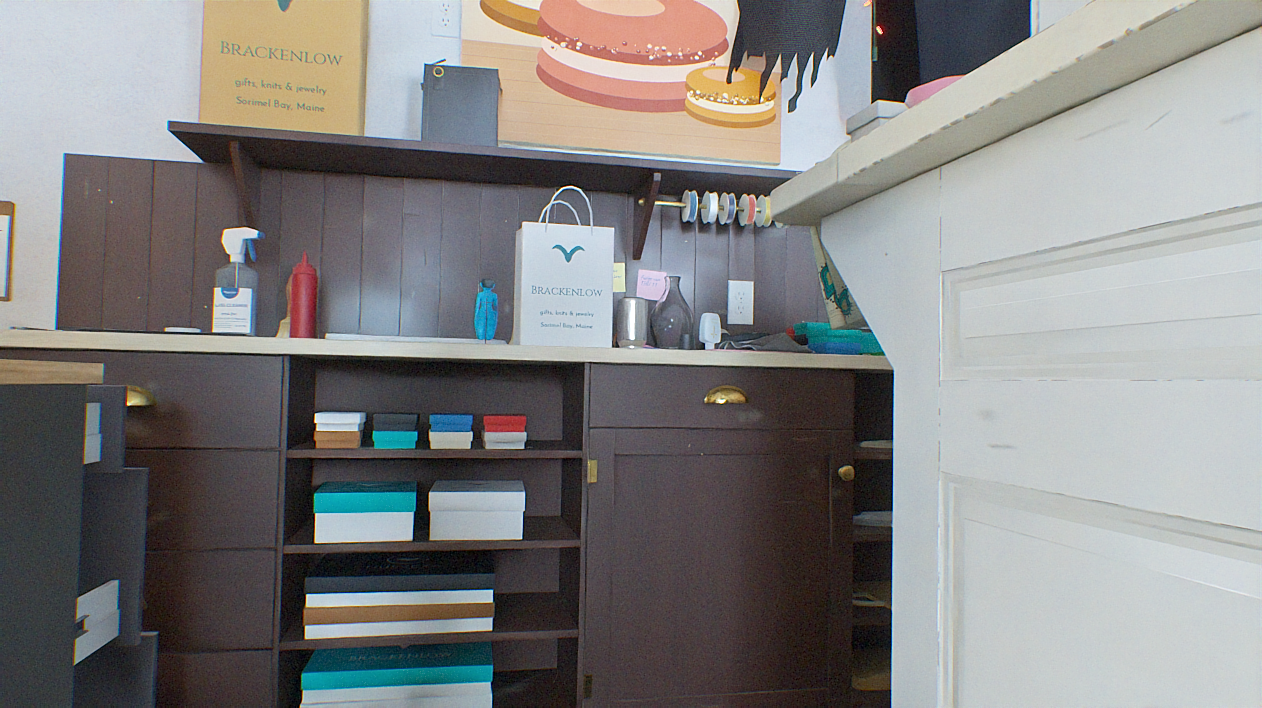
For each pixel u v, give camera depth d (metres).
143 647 1.373
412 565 1.786
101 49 1.921
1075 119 0.629
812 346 1.984
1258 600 0.477
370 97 2.044
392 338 1.719
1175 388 0.535
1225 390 0.500
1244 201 0.492
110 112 1.920
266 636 1.601
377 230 2.031
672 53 2.180
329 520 1.673
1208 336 0.519
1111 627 0.581
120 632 1.303
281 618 1.639
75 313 1.884
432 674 1.697
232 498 1.597
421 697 1.695
